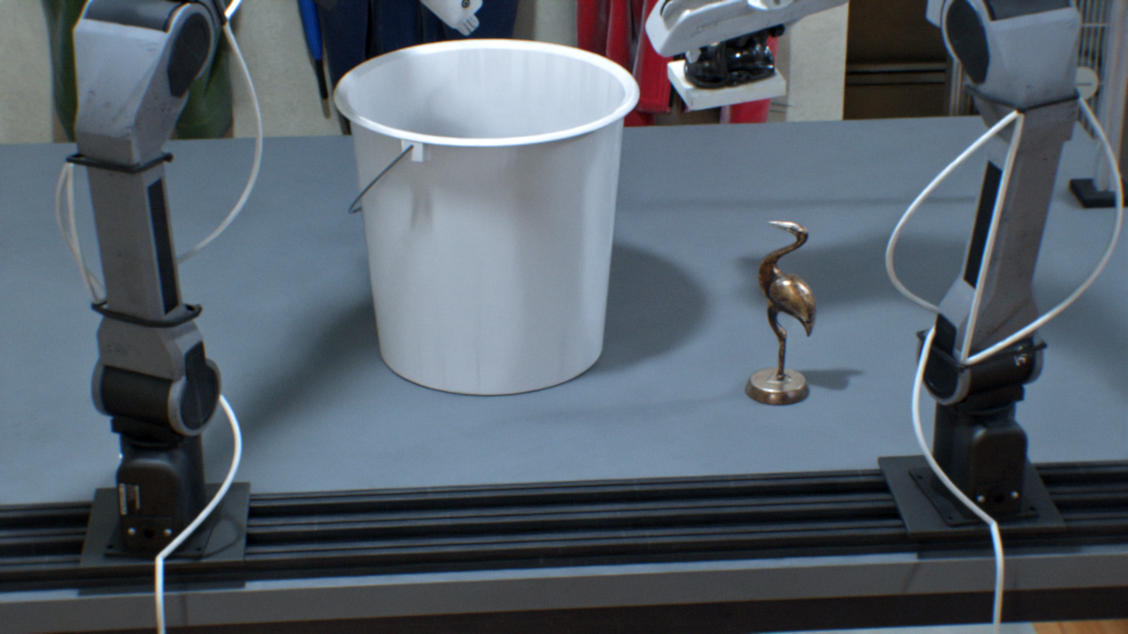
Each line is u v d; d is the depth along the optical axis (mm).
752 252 2503
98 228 1807
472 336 2170
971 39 1790
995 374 1910
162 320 1831
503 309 2157
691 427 2144
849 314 2362
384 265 2188
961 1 1792
